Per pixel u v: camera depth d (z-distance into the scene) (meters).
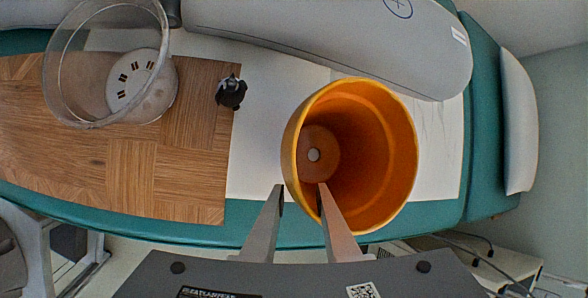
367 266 0.071
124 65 0.225
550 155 0.486
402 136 0.215
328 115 0.266
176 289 0.060
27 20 0.128
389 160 0.231
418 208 0.368
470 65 0.231
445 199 0.395
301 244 0.303
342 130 0.286
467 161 0.423
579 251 0.235
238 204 0.278
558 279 0.260
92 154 0.221
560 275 0.262
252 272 0.072
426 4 0.209
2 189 0.157
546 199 0.479
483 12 0.494
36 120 0.188
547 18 0.311
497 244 0.686
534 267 0.373
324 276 0.068
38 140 0.190
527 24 0.411
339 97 0.213
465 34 0.228
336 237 0.113
